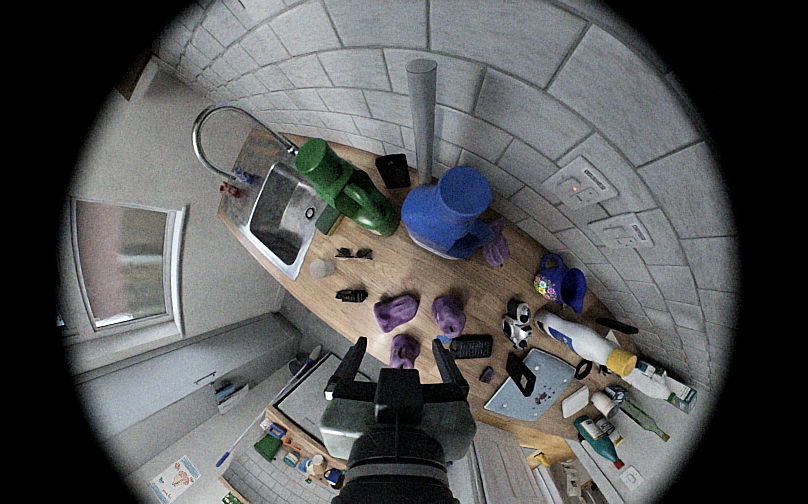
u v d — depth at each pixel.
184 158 0.298
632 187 0.071
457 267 0.401
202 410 0.484
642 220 0.082
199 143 0.149
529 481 0.633
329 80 0.167
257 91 0.207
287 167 0.518
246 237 0.544
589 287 0.315
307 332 1.607
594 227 0.158
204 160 0.181
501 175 0.236
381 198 0.296
